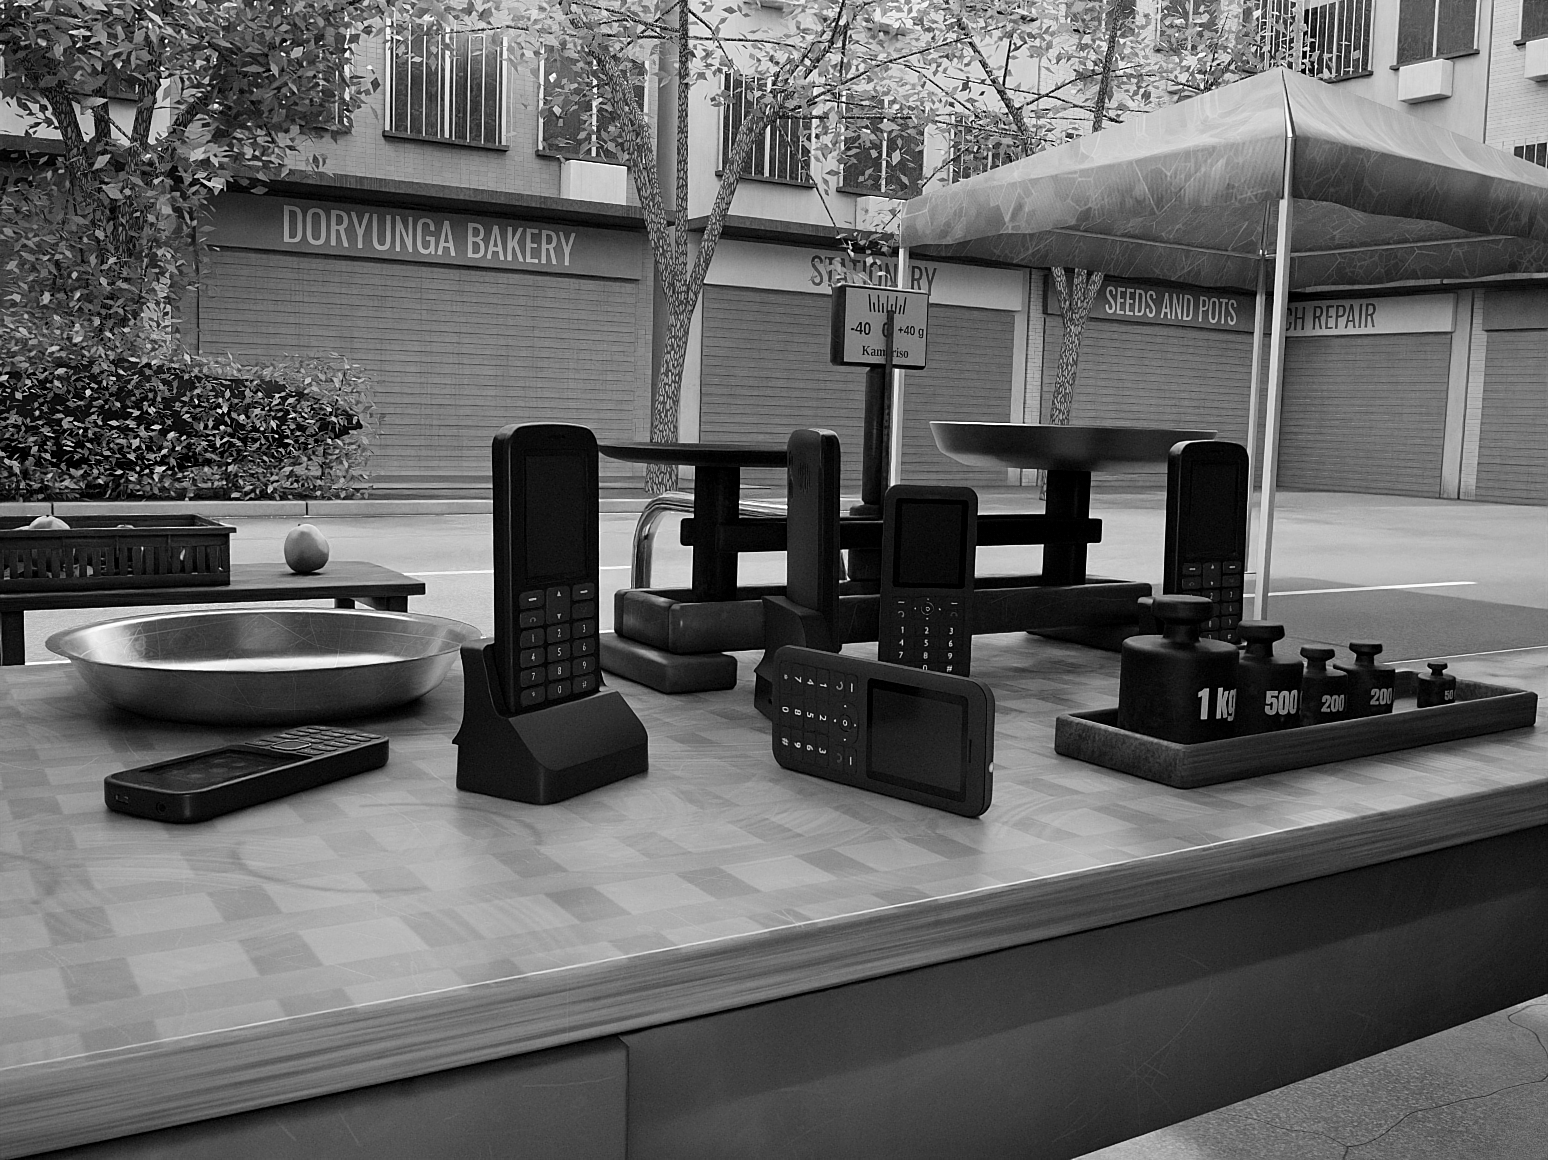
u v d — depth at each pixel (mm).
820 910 479
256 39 12479
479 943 439
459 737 614
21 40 11809
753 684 885
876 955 481
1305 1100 2037
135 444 11842
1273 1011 630
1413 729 752
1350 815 617
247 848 525
